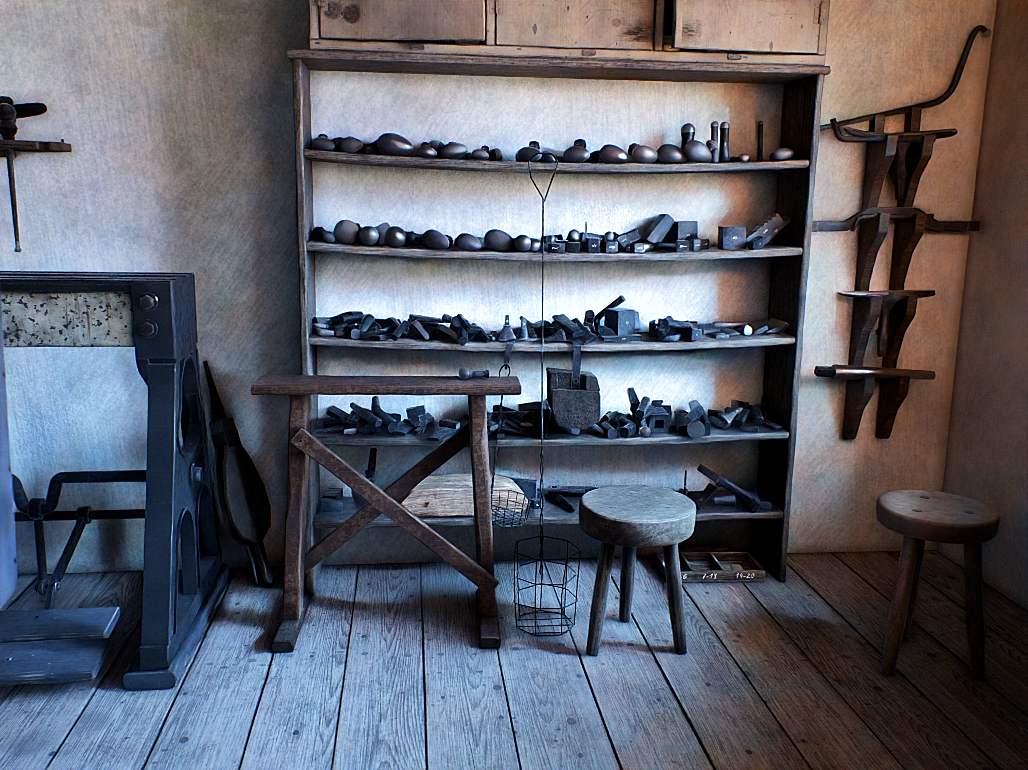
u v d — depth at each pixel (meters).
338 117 2.932
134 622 2.759
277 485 3.127
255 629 2.722
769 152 3.099
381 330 2.869
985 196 3.138
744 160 2.863
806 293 3.202
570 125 3.013
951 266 3.240
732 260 3.153
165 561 2.414
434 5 2.609
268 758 2.104
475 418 2.625
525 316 3.112
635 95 3.018
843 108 3.099
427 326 2.952
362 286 3.036
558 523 2.992
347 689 2.398
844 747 2.185
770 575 3.173
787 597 3.000
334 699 2.350
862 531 3.390
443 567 3.189
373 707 2.316
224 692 2.379
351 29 2.636
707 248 2.968
